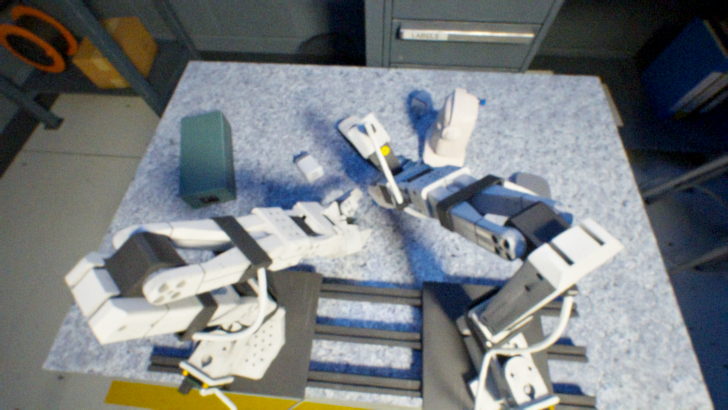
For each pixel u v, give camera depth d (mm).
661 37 1431
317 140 563
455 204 241
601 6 1335
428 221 487
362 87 619
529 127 565
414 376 393
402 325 421
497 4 758
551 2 742
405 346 390
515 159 535
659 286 435
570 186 509
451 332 391
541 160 533
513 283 201
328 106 599
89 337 423
